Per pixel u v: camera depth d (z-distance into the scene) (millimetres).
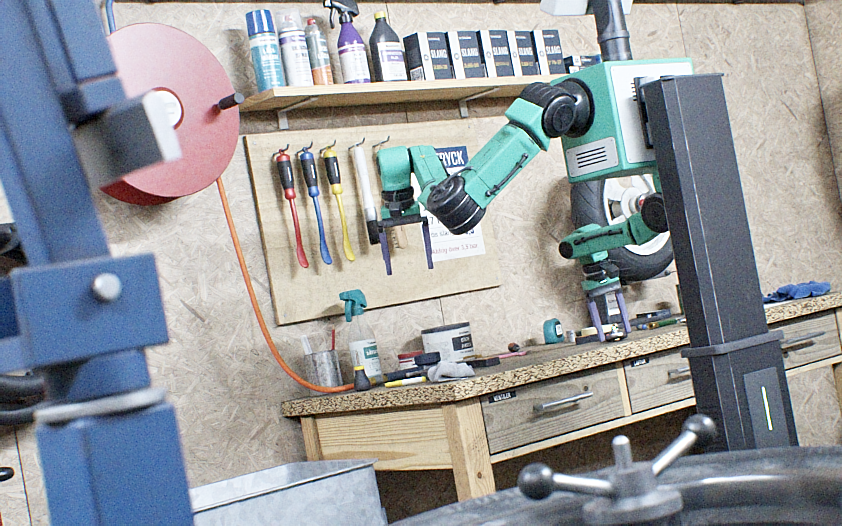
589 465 3941
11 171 623
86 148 659
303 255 3337
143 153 632
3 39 622
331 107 3524
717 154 2630
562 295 3962
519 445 2959
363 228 3518
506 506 1015
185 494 635
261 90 3280
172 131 632
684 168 2583
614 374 3173
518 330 3835
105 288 621
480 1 3908
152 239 3150
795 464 972
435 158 2843
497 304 3797
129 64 2962
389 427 3050
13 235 2716
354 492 2924
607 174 2680
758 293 2651
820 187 4839
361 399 3061
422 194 2720
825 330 3714
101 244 639
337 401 3130
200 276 3217
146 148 630
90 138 653
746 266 2640
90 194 640
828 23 4853
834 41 4844
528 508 1001
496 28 3934
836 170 4901
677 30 4450
